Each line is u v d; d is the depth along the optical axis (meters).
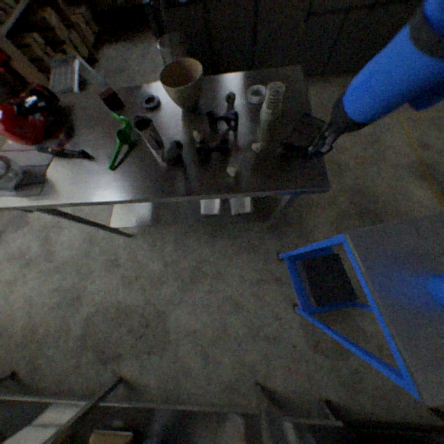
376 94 0.188
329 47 1.561
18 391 1.177
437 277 0.397
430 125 1.531
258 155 0.591
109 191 0.606
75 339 1.249
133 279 1.350
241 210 1.192
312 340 1.102
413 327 0.382
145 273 1.356
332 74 1.864
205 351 1.142
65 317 1.308
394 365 1.020
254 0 1.280
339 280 0.916
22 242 1.566
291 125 0.619
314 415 0.984
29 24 1.803
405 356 0.367
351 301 0.964
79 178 0.640
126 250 1.436
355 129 0.260
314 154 0.345
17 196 0.640
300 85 0.680
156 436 0.859
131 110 0.735
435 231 0.442
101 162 0.655
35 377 1.195
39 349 1.252
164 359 1.151
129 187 0.603
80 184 0.630
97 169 0.645
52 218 1.619
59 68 1.094
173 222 1.237
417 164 1.422
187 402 1.063
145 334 1.212
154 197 0.578
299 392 1.024
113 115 0.707
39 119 0.688
